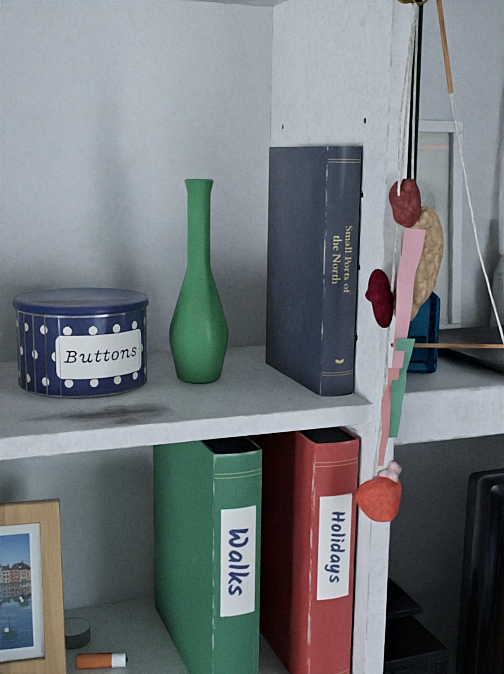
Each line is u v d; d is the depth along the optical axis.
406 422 0.819
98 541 0.992
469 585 0.985
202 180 0.806
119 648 0.916
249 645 0.800
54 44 0.874
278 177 0.863
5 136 0.875
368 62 0.752
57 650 0.854
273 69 0.952
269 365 0.916
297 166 0.818
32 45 0.867
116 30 0.892
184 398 0.787
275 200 0.874
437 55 1.044
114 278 0.940
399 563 1.167
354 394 0.808
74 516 0.977
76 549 0.985
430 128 1.040
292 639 0.863
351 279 0.785
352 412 0.772
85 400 0.776
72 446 0.691
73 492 0.971
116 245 0.934
